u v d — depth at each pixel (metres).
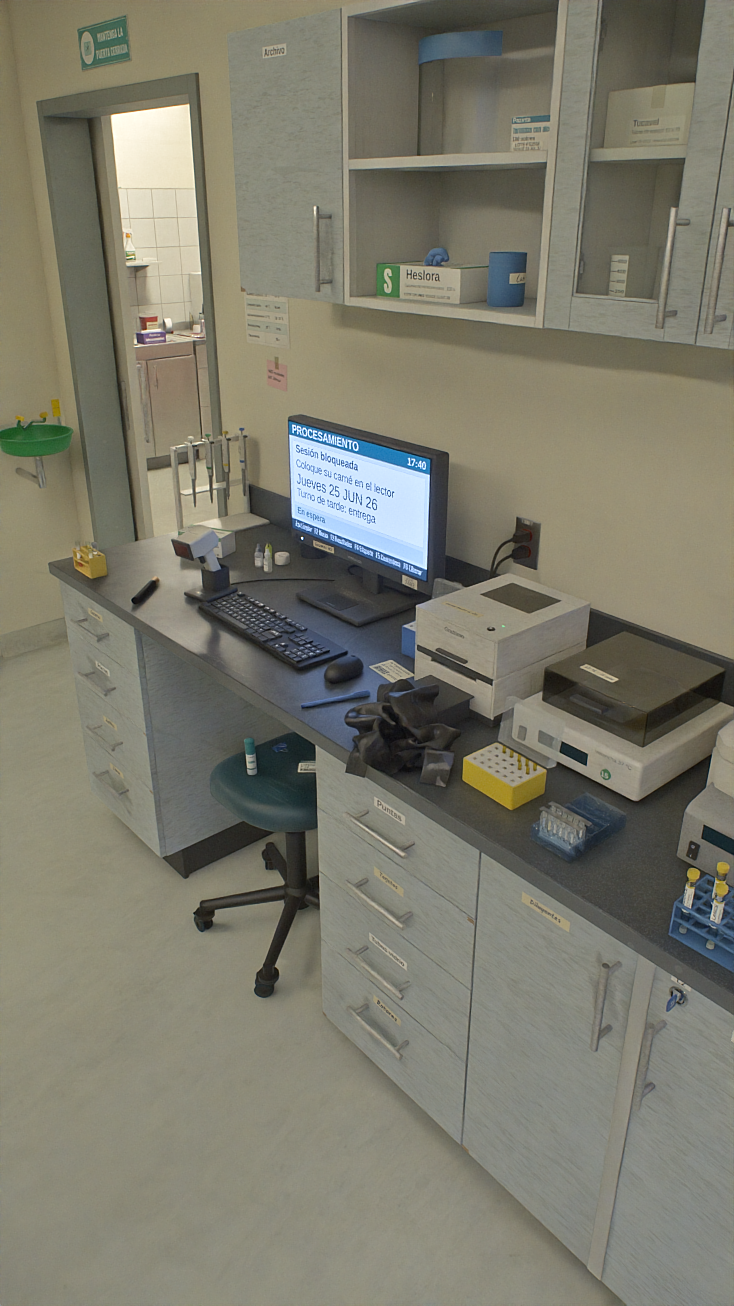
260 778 2.356
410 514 2.129
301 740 2.521
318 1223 1.857
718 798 1.417
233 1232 1.842
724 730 1.437
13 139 3.523
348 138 1.885
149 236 6.997
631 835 1.514
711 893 1.301
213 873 2.823
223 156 2.661
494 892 1.570
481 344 2.135
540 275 1.627
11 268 3.667
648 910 1.354
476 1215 1.870
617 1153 1.510
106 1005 2.362
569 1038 1.528
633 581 1.999
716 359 1.720
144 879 2.799
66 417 3.984
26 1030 2.291
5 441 3.584
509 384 2.105
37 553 4.123
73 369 3.772
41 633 4.257
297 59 1.929
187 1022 2.312
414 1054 1.923
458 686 1.857
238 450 3.034
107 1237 1.834
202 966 2.481
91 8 2.961
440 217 2.101
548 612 1.852
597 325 1.567
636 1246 1.547
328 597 2.374
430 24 1.882
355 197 1.942
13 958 2.509
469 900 1.630
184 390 6.943
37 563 4.138
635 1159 1.487
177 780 2.654
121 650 2.499
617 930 1.340
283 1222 1.859
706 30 1.303
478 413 2.200
